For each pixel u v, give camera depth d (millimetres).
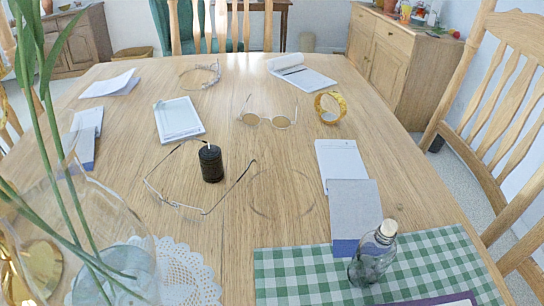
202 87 637
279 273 292
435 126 831
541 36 436
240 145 478
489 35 1318
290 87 671
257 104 596
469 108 699
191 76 710
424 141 880
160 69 753
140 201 365
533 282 383
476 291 263
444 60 1564
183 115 542
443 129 800
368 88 696
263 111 573
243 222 350
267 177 419
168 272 285
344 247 319
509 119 556
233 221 350
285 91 652
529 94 1086
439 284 277
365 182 381
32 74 124
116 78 678
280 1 2479
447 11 1671
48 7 2149
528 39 479
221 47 1161
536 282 376
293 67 764
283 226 348
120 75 684
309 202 382
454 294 257
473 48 654
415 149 492
